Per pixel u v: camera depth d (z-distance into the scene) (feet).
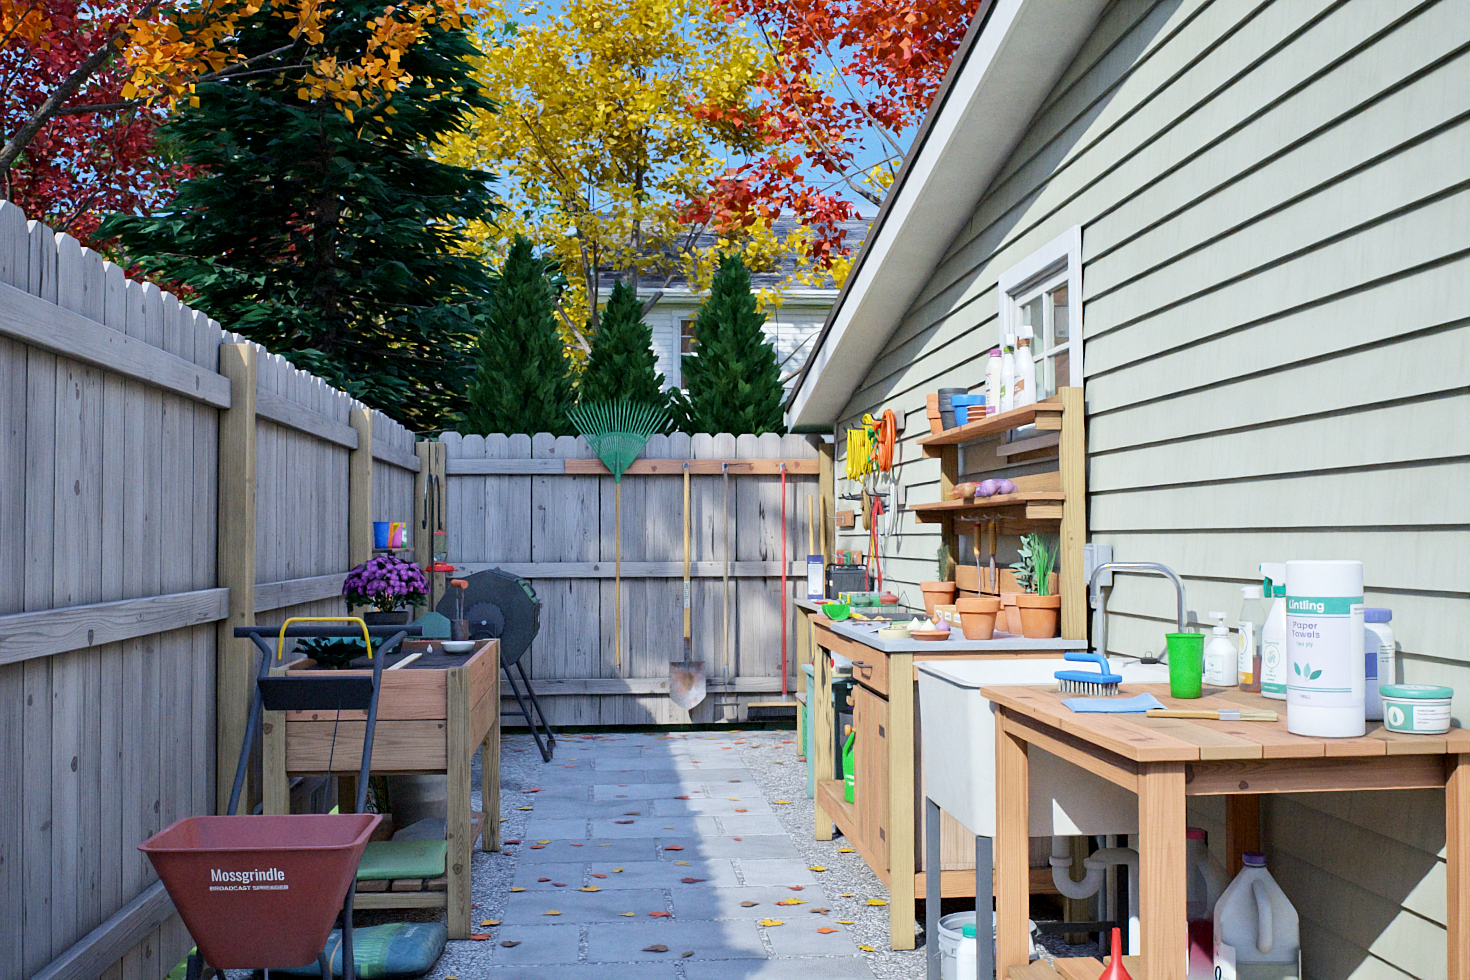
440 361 58.263
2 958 8.696
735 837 18.210
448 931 13.570
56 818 9.595
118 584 10.875
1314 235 9.237
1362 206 8.650
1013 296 16.237
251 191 51.354
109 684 10.663
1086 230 13.760
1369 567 8.588
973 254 17.945
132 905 10.933
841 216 50.455
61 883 9.670
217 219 49.720
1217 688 9.677
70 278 9.882
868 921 14.198
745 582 28.706
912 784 13.230
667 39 81.556
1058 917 14.284
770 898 15.113
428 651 16.916
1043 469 15.134
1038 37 13.648
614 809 20.136
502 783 22.343
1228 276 10.528
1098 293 13.332
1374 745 7.112
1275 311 9.781
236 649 13.658
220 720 13.620
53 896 9.524
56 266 9.625
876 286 20.706
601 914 14.484
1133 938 11.035
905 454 22.017
